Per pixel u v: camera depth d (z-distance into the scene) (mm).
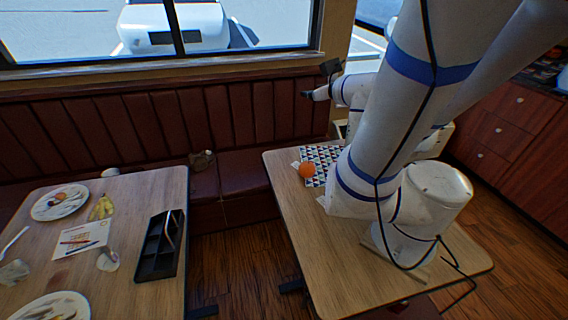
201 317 1234
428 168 640
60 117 1258
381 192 530
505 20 252
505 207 1869
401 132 391
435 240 634
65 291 652
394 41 319
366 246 773
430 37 269
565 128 1434
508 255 1561
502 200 1918
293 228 837
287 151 1174
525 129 1624
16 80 1178
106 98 1268
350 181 546
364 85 657
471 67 297
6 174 1345
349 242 799
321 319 626
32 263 729
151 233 810
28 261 733
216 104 1443
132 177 1020
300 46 1511
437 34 268
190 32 3753
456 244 799
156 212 882
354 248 782
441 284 699
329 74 769
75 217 859
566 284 1424
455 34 260
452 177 615
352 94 696
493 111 1796
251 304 1317
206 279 1416
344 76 738
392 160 420
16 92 1171
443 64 288
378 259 755
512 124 1700
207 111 1471
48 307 632
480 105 1896
